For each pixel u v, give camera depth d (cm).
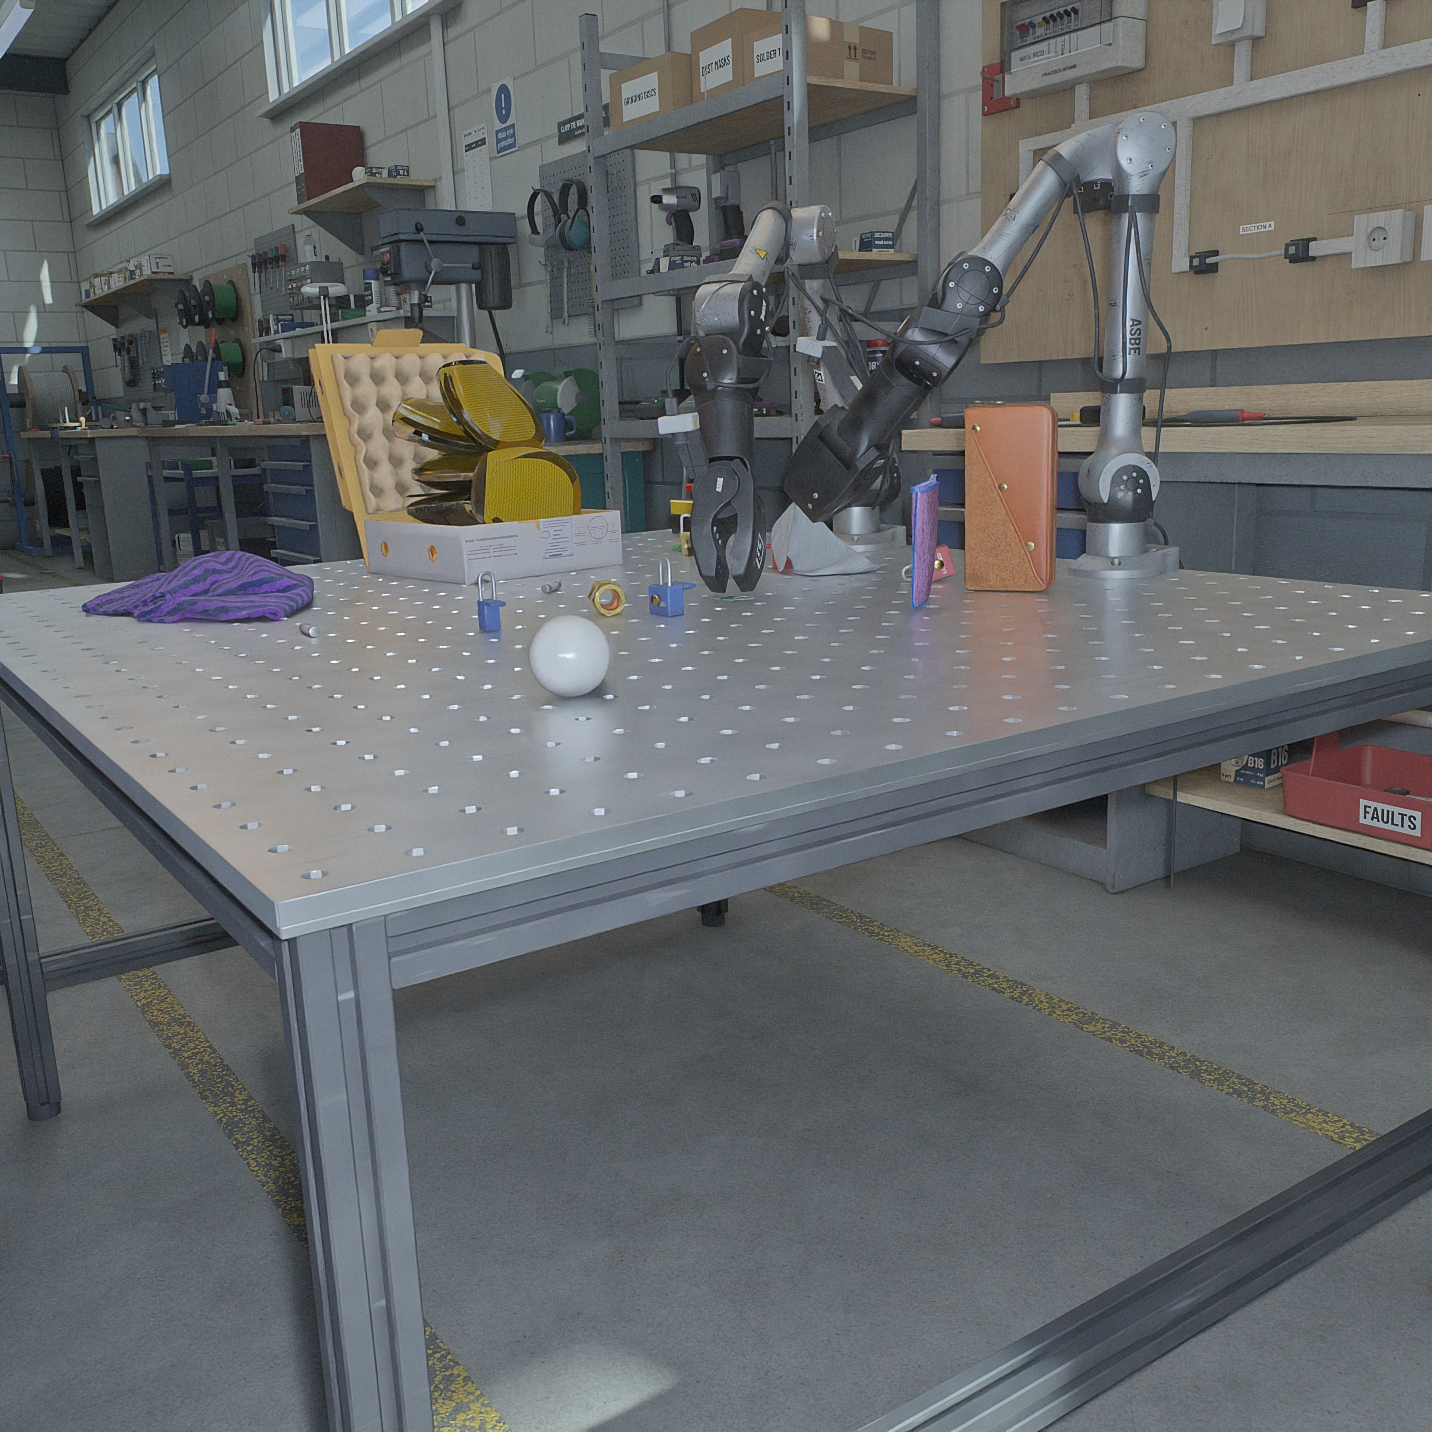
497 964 237.1
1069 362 299.2
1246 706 101.4
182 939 196.5
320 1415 131.7
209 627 144.7
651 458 443.4
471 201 517.9
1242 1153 170.1
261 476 769.5
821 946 239.3
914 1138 176.4
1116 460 151.4
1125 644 114.9
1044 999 215.0
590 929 72.4
